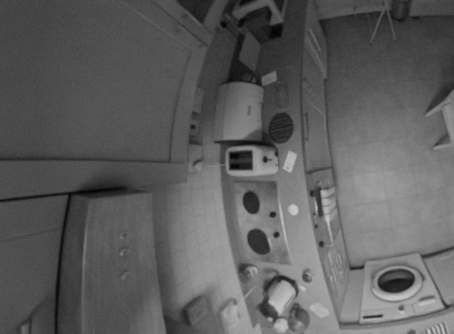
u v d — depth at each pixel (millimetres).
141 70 237
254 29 951
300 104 962
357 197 1609
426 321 537
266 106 951
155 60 281
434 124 1834
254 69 1021
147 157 237
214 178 698
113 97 163
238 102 797
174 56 355
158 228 295
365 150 1756
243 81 842
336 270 855
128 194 131
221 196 709
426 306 657
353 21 2282
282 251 684
